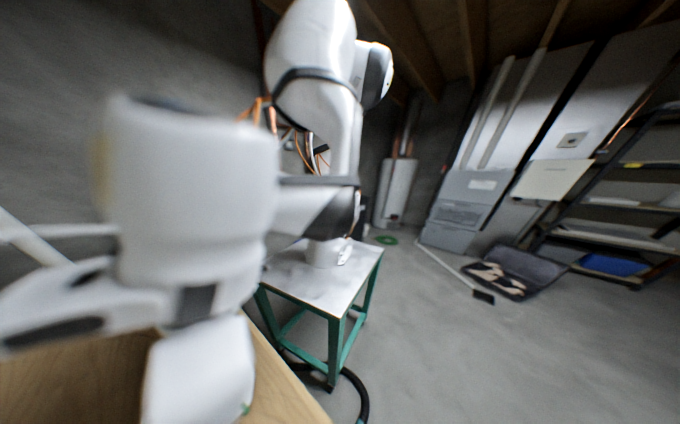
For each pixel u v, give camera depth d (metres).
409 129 2.130
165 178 0.071
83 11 0.587
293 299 0.467
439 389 0.791
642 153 1.424
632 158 1.461
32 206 0.658
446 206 1.890
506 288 1.455
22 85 0.562
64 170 0.678
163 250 0.088
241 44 0.918
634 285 1.478
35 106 0.590
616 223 1.656
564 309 1.271
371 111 1.968
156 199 0.073
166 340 0.117
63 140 0.652
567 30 1.211
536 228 2.031
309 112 0.208
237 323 0.142
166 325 0.133
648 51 0.947
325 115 0.200
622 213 1.610
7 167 0.595
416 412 0.714
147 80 0.740
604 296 1.416
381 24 0.957
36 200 0.659
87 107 0.662
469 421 0.693
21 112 0.577
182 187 0.074
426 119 2.249
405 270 1.697
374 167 2.543
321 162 0.407
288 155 1.394
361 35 1.310
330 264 0.580
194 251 0.093
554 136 1.267
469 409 0.728
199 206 0.080
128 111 0.065
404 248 2.157
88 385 0.234
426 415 0.707
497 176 1.533
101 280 0.099
